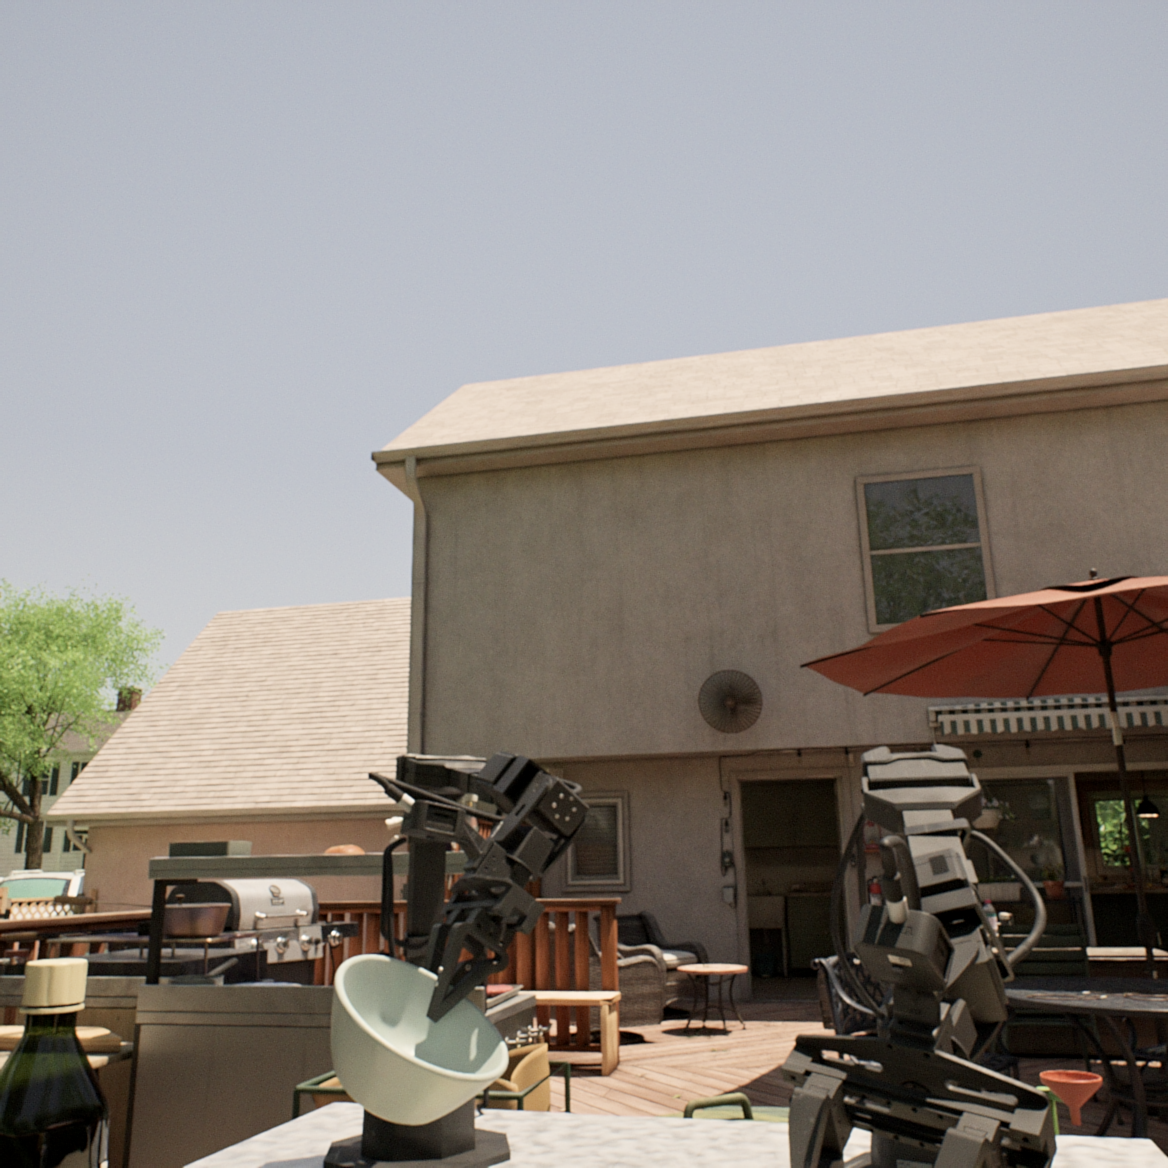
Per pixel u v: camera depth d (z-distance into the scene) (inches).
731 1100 82.85
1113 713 228.29
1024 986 168.18
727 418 403.02
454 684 418.64
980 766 381.98
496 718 411.07
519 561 425.50
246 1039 98.91
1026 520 383.53
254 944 216.71
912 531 391.75
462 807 37.46
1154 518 373.50
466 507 437.08
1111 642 231.55
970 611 212.18
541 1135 50.15
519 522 429.83
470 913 35.98
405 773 48.97
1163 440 379.50
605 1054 248.36
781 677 389.66
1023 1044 262.85
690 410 424.34
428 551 436.02
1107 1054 258.46
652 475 421.59
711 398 438.67
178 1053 100.09
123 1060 102.27
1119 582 217.22
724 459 416.26
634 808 406.86
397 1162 44.58
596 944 397.34
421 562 432.08
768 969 462.85
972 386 382.85
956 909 28.19
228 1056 98.90
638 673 402.52
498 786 39.37
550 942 304.99
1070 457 385.57
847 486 402.07
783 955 462.27
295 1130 51.96
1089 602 244.39
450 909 37.81
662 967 334.94
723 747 388.11
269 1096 97.06
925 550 388.34
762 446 413.98
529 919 33.79
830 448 407.40
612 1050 253.68
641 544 415.33
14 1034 105.17
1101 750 374.09
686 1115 81.00
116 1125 111.12
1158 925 411.72
